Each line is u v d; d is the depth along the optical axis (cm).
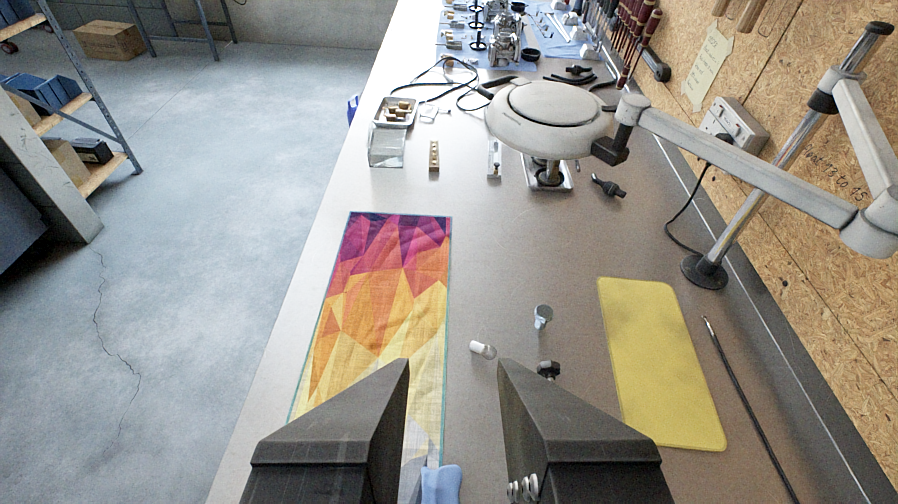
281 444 9.3
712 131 84.6
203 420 145.9
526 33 173.4
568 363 67.9
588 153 59.0
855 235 38.2
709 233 92.0
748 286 80.0
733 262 84.6
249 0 355.1
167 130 271.2
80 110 282.5
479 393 63.5
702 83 95.4
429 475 52.4
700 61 96.6
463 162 106.0
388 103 125.0
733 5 86.3
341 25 367.6
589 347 70.2
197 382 155.3
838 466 58.8
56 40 358.7
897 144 53.1
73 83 200.5
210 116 285.9
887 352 53.0
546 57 156.6
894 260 52.7
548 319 69.1
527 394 13.0
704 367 68.7
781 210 71.0
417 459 56.4
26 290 179.6
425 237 86.2
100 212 215.2
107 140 259.9
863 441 57.0
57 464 134.0
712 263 79.8
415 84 134.5
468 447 58.0
